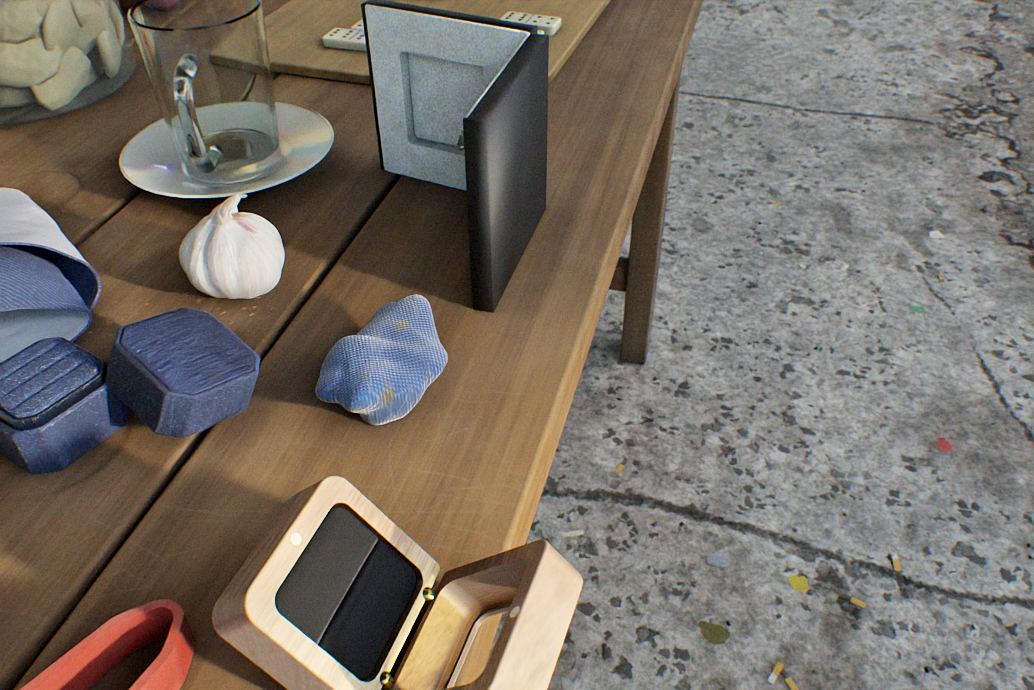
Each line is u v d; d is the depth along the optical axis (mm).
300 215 520
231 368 371
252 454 372
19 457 360
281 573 266
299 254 488
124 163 537
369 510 297
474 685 243
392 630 288
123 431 384
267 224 451
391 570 295
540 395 399
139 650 302
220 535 340
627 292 1436
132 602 317
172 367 357
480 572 292
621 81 662
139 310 451
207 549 335
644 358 1515
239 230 435
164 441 379
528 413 390
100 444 378
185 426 361
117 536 342
